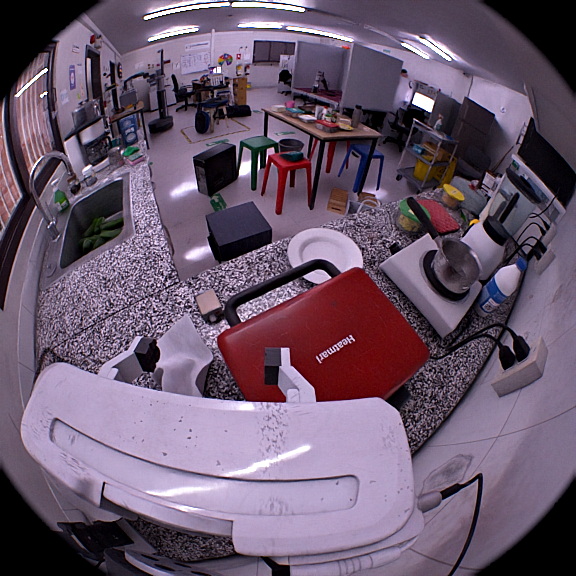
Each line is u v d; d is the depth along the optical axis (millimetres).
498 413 234
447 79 3295
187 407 88
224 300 514
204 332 468
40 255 510
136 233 612
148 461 61
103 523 131
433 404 406
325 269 470
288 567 93
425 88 2879
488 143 2820
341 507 56
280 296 532
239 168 2315
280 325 362
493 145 2669
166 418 80
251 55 5029
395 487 59
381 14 1261
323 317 376
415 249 567
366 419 90
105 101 1706
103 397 79
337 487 64
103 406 75
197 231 1875
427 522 127
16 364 235
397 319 383
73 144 632
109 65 1662
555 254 401
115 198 858
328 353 343
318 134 1528
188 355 433
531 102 143
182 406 88
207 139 3049
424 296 490
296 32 4434
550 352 196
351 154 3002
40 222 529
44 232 557
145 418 77
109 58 1518
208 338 461
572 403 68
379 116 3292
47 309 427
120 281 514
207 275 547
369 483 62
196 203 2089
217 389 406
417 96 3076
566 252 310
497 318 544
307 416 91
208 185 2036
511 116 1816
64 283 485
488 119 2214
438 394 419
